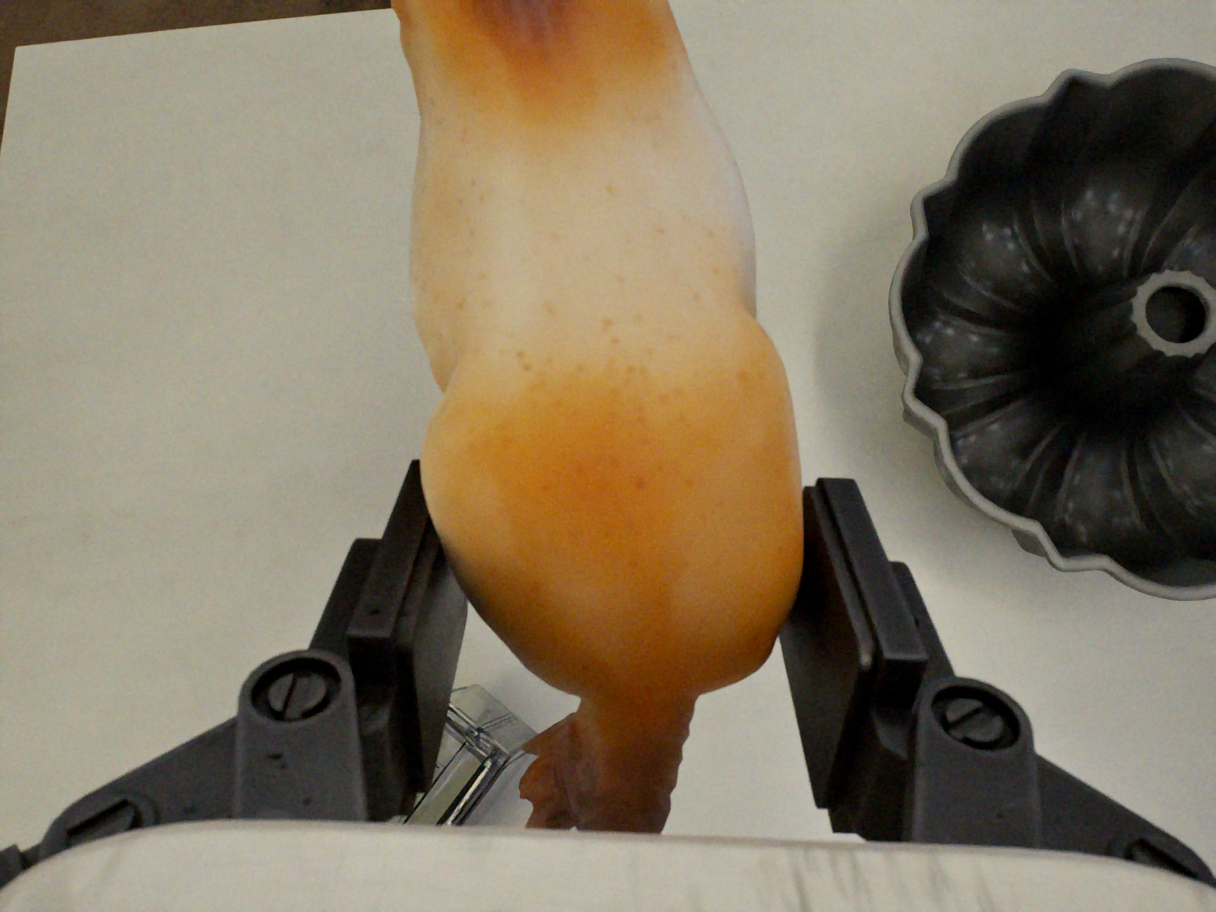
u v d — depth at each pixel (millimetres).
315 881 60
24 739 524
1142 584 384
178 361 557
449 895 60
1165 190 486
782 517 112
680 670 115
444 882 61
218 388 551
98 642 530
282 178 572
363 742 96
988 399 496
